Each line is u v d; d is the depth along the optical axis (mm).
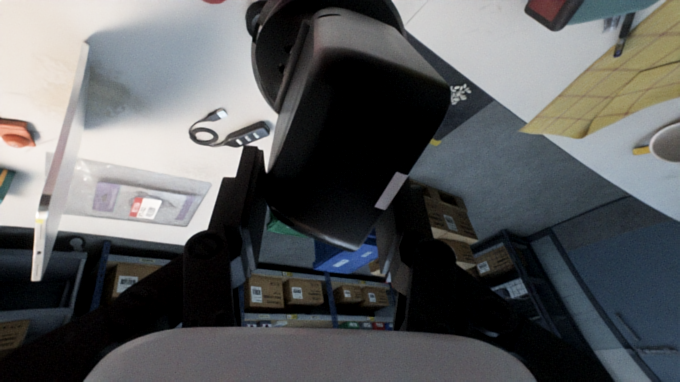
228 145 638
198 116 587
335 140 106
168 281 102
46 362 90
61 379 88
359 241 129
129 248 2714
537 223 3683
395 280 120
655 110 798
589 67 649
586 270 3504
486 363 81
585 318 3450
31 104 529
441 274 103
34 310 2131
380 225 137
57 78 499
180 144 634
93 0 428
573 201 3358
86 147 607
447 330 91
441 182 2671
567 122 774
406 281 115
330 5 188
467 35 545
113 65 492
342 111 101
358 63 99
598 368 97
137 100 543
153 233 872
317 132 106
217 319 90
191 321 89
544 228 3834
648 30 613
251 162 125
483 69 607
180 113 576
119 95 531
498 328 99
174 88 535
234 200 113
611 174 1014
